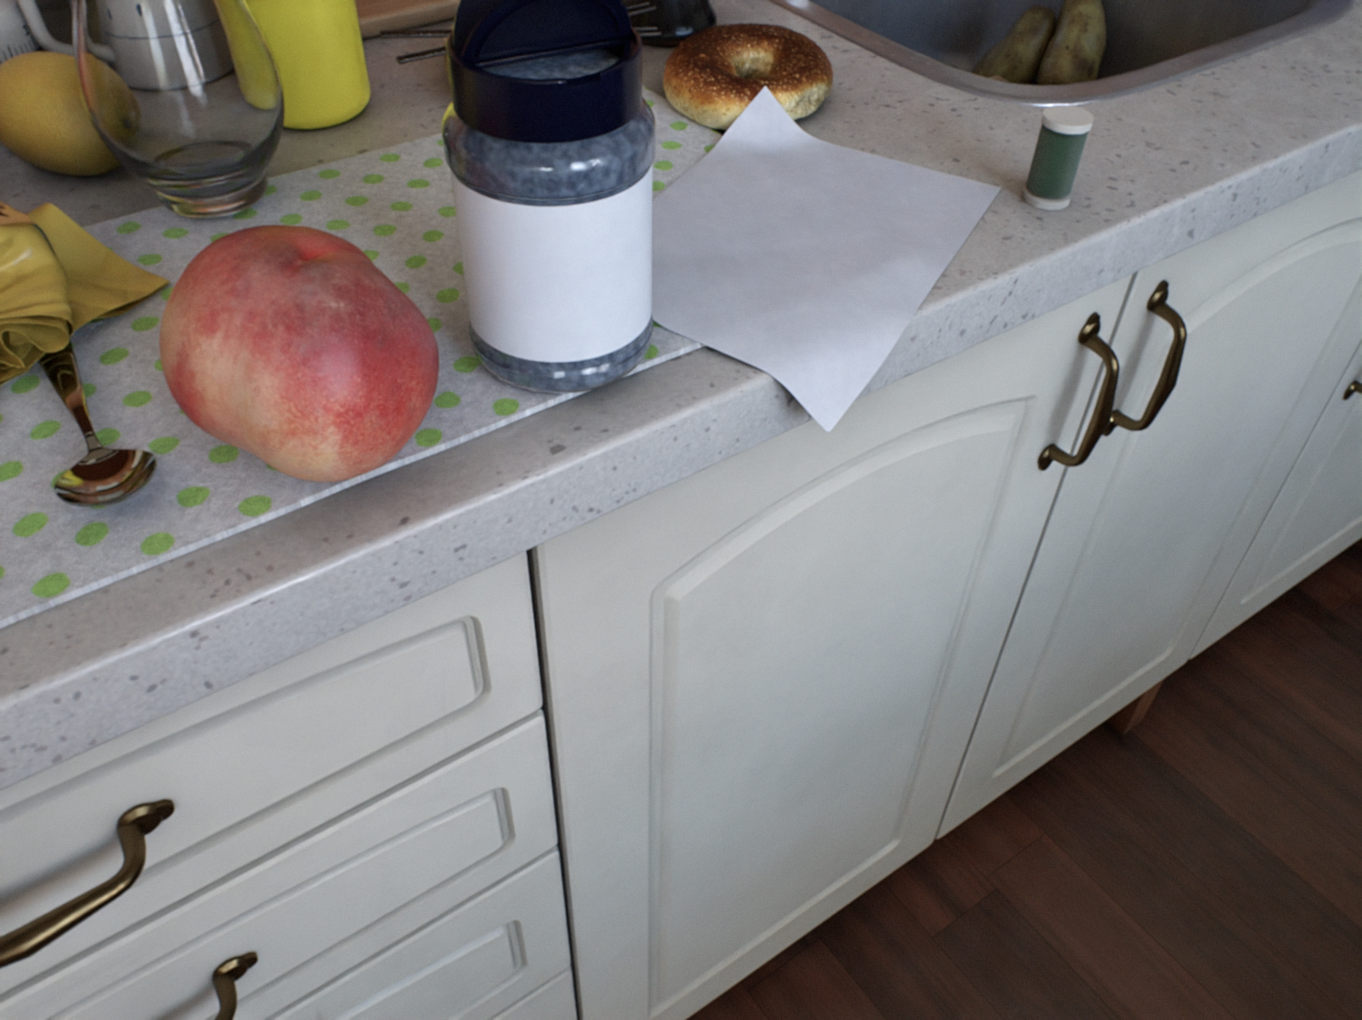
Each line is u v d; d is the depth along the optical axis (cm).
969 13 106.9
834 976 114.9
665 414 44.5
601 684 56.6
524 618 49.6
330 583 38.7
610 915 74.1
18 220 46.8
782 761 75.8
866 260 52.5
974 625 81.7
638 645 56.5
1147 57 96.0
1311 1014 113.4
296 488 40.3
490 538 42.2
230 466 41.1
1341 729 138.9
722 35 64.8
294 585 37.8
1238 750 136.3
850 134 62.9
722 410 45.9
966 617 80.4
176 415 43.1
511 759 55.8
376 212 54.6
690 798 70.7
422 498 40.6
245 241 36.7
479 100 36.8
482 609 47.5
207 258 36.6
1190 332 73.6
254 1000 55.0
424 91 65.5
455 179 39.8
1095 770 133.7
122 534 38.4
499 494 41.1
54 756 36.0
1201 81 69.5
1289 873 124.6
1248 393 86.8
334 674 44.8
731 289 50.4
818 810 85.4
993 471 68.6
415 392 38.5
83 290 47.2
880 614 71.2
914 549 68.5
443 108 63.9
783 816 81.8
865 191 58.0
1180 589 107.7
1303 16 77.5
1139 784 132.4
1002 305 53.9
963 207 57.1
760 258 52.4
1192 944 118.4
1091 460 76.5
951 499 67.5
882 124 63.9
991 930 118.9
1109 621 100.4
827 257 52.6
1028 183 57.4
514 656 50.8
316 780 47.8
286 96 59.5
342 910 54.9
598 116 37.1
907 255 52.9
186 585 37.3
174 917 47.6
